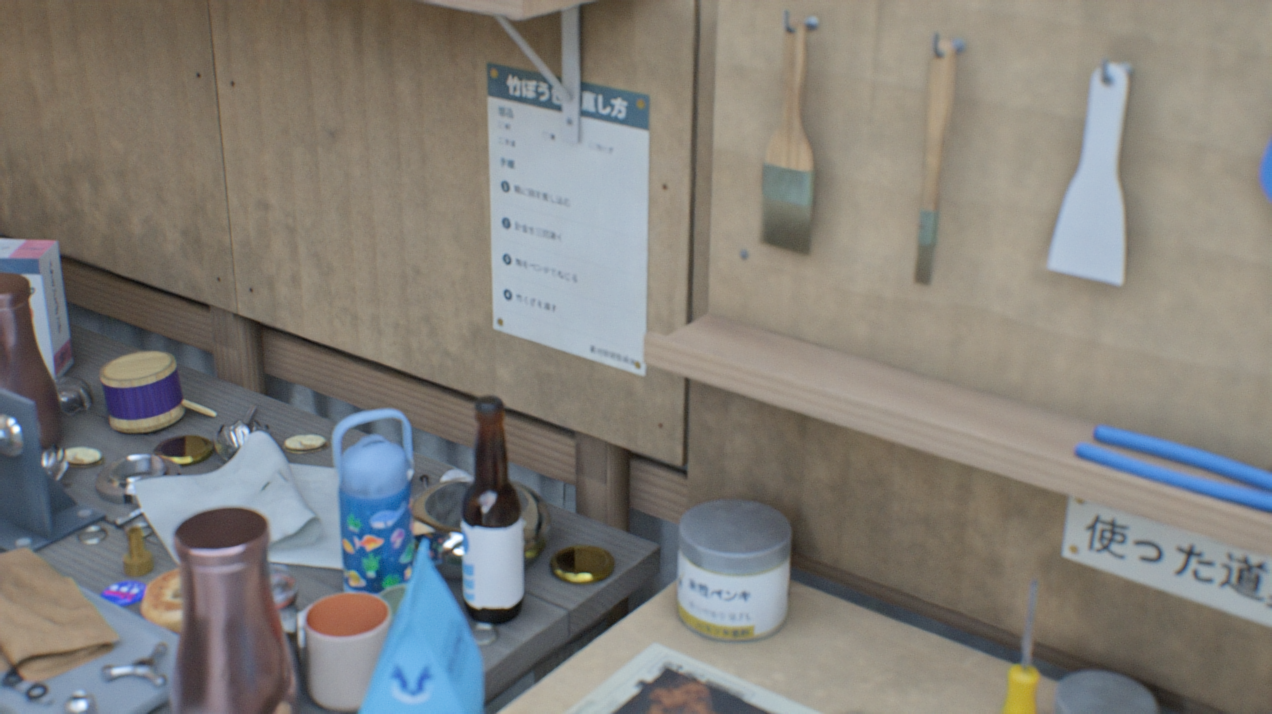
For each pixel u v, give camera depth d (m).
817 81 1.475
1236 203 1.289
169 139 2.101
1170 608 1.463
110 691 1.553
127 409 2.023
